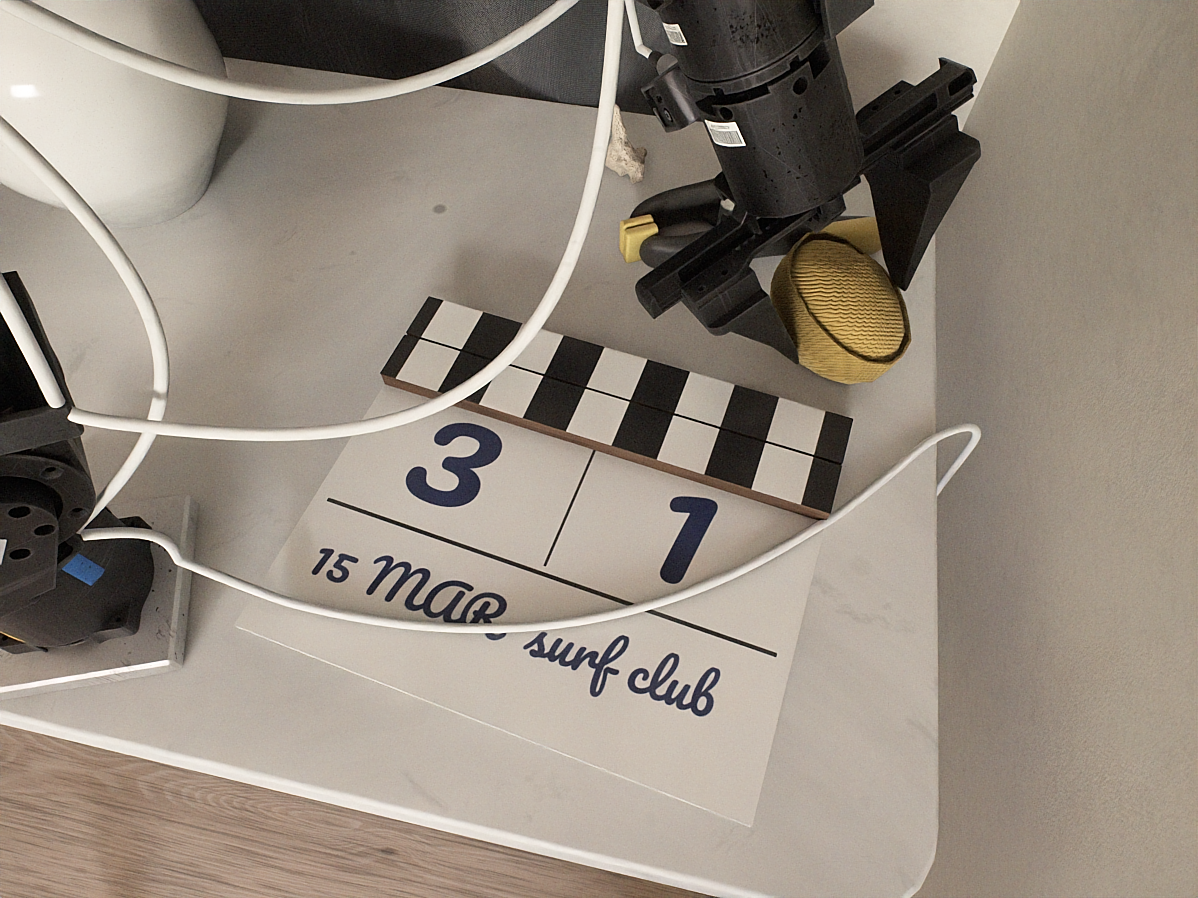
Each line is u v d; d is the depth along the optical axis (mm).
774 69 283
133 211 468
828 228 463
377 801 325
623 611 357
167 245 488
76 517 283
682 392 414
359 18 639
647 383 417
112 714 342
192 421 421
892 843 317
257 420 421
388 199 509
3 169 417
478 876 945
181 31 422
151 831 970
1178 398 316
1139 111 391
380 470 401
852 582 374
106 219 475
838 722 341
